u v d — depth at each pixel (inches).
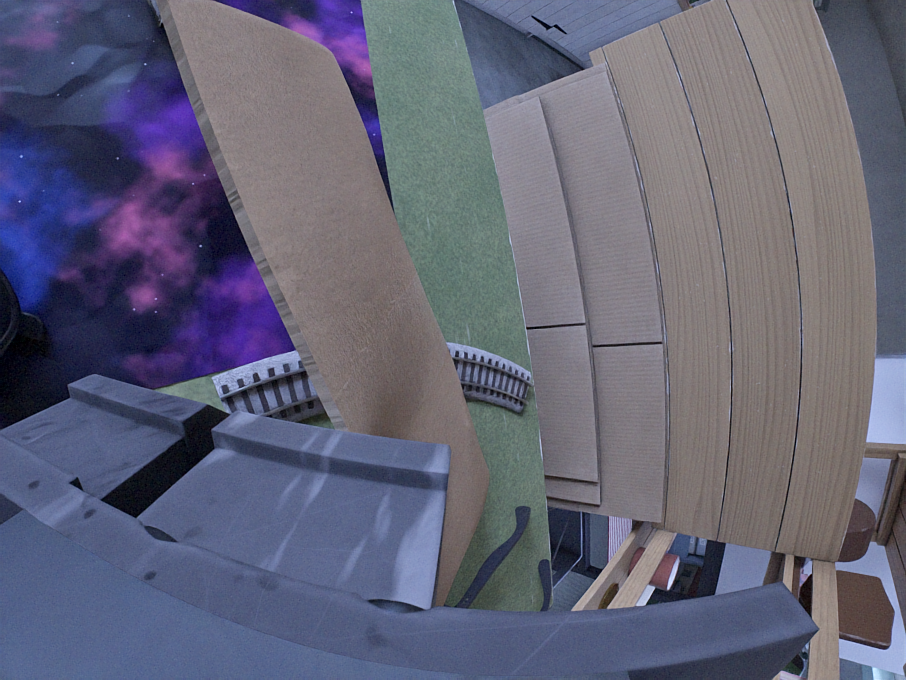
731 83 14.75
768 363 16.94
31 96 3.86
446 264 11.05
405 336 6.26
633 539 24.10
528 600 13.54
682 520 22.46
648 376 21.16
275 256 3.30
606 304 22.22
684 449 22.01
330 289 4.15
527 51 67.38
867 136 55.56
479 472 8.88
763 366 17.21
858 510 17.29
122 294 5.49
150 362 5.84
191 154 6.33
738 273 17.60
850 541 15.87
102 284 5.21
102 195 5.12
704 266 19.19
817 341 14.44
